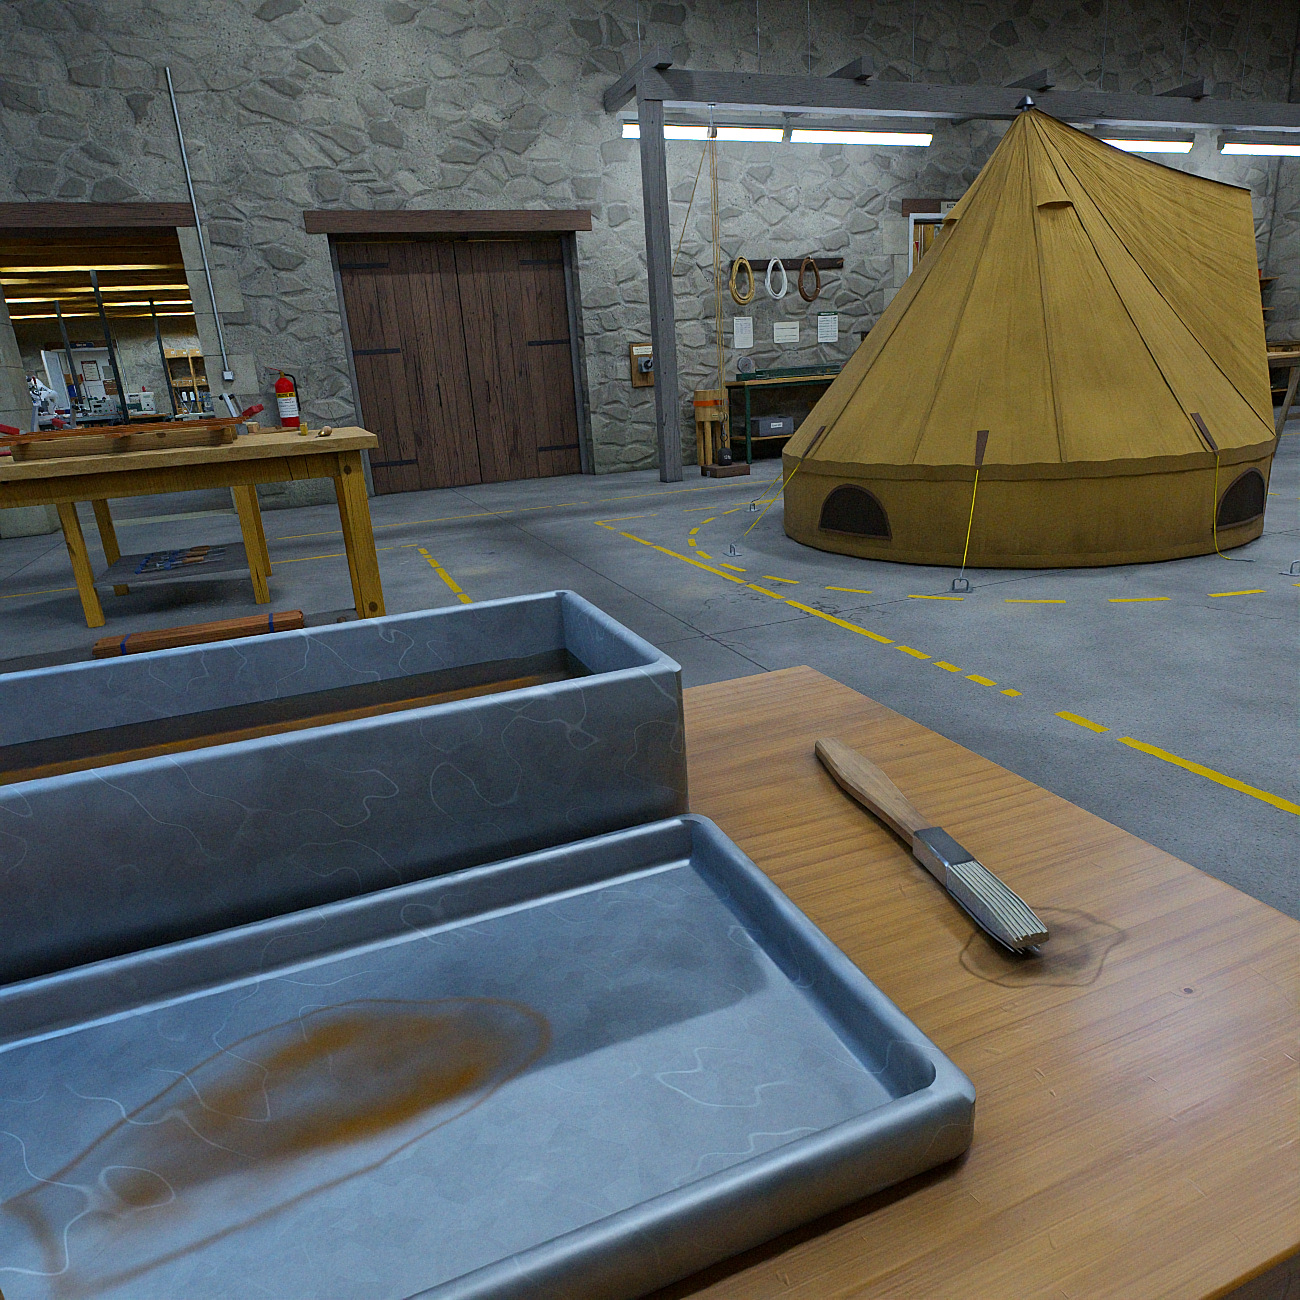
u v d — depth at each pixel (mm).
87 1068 334
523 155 7848
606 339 8538
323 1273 250
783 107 7459
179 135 6887
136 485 2318
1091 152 4453
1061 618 3242
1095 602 3411
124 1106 315
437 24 7349
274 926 381
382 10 7183
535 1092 309
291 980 377
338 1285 247
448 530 6113
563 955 381
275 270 7376
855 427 4428
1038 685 2620
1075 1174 269
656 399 7784
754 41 8328
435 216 7707
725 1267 249
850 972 327
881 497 4225
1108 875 419
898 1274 244
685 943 383
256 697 553
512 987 363
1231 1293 235
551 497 7437
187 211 7043
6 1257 262
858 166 9029
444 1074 318
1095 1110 291
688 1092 305
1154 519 3871
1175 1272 239
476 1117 300
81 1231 268
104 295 14103
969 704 2514
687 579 4228
